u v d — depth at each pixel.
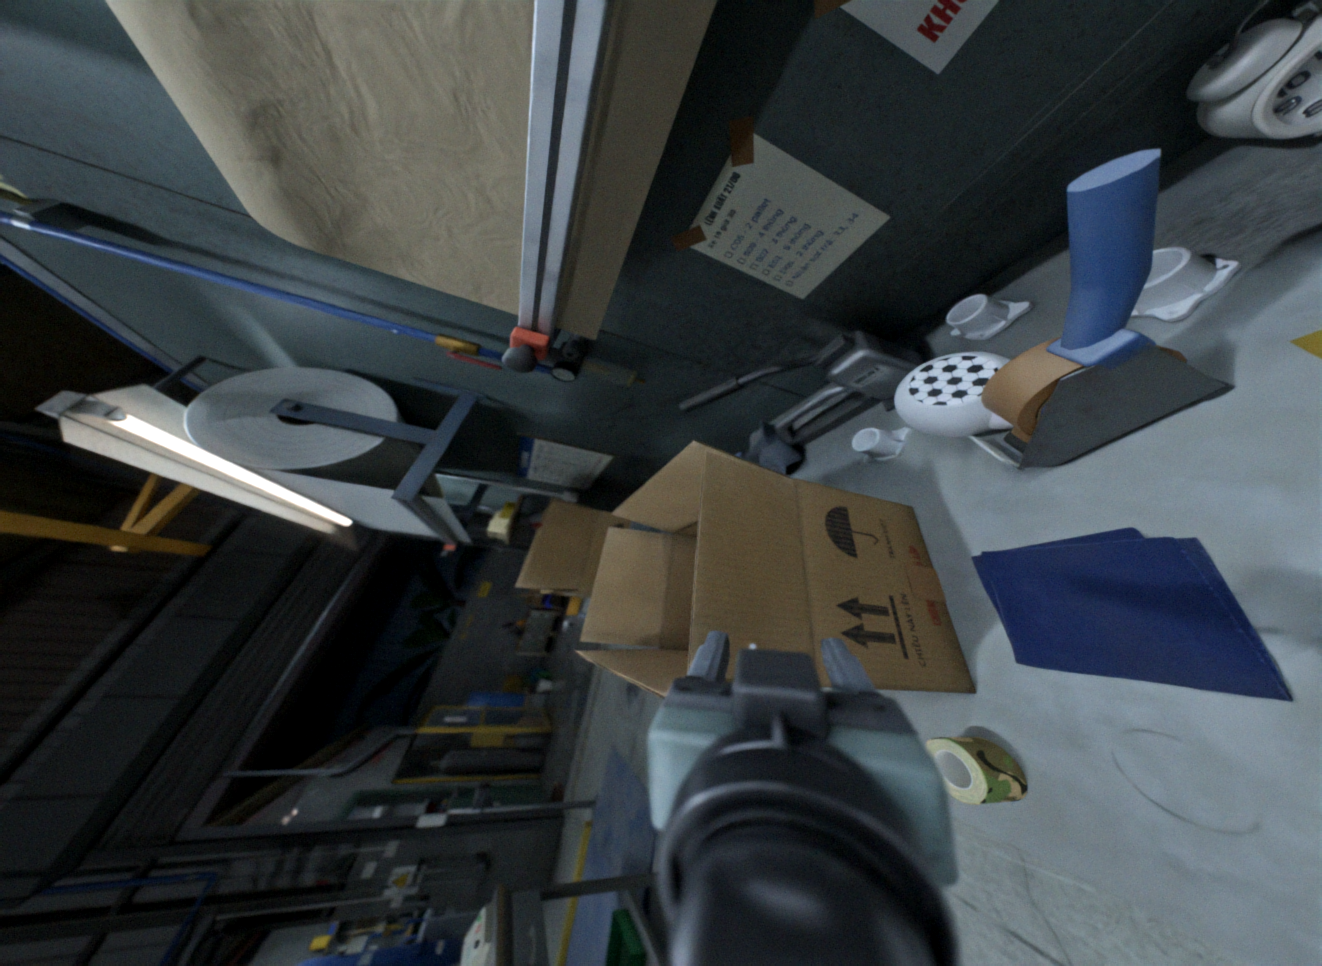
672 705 0.121
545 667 7.407
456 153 0.261
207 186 0.486
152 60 0.239
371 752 4.854
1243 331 0.283
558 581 1.107
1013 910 0.817
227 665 3.175
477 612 8.452
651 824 2.155
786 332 0.632
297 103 0.242
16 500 2.894
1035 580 0.336
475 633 8.236
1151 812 0.244
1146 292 0.312
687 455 0.429
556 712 5.238
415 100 0.234
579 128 0.222
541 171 0.246
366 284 0.621
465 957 1.464
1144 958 0.661
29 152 0.467
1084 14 0.287
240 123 0.257
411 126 0.248
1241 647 0.233
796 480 0.423
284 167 0.281
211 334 0.799
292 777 4.288
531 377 0.836
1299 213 0.279
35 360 2.721
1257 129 0.273
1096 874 0.254
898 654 0.341
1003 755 0.311
